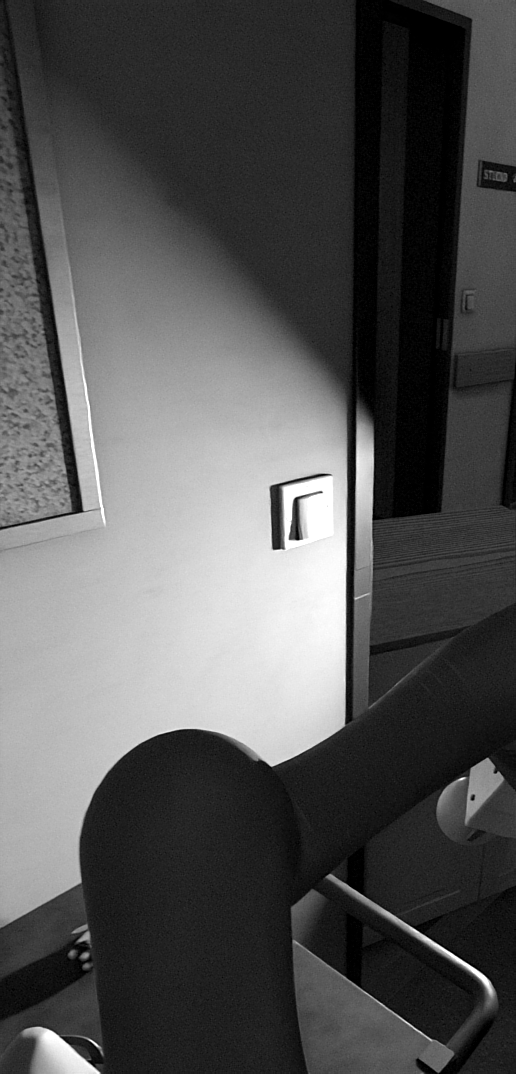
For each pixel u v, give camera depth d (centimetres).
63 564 84.2
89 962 81.9
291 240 93.0
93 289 77.3
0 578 79.5
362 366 107.3
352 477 113.7
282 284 94.1
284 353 97.5
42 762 89.9
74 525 81.8
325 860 43.9
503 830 68.5
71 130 71.4
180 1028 31.7
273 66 84.3
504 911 204.0
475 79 311.1
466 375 363.2
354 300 103.2
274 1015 33.1
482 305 359.3
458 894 200.1
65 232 73.7
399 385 369.6
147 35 73.7
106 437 83.3
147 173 77.7
